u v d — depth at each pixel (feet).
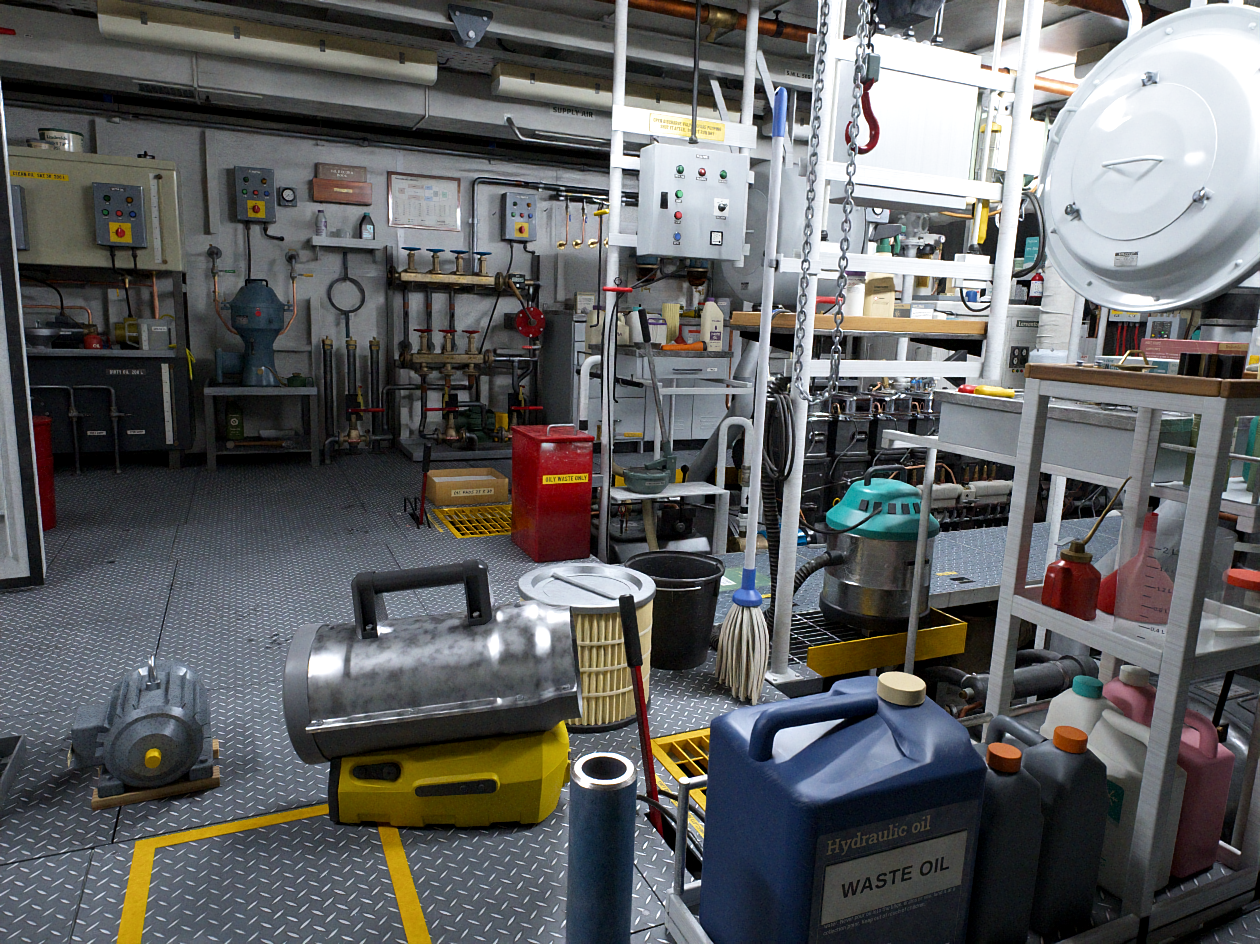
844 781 3.229
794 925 3.193
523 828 4.765
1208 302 7.030
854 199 6.630
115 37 10.624
